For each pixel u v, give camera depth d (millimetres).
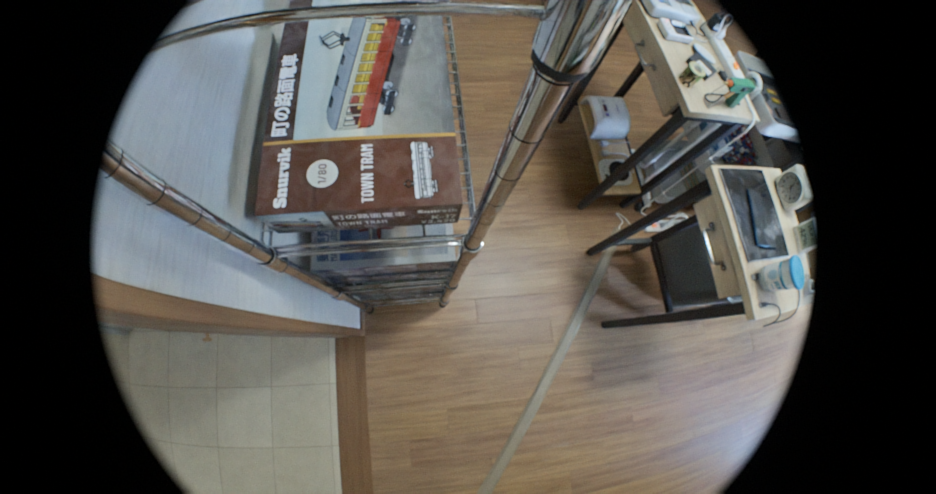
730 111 768
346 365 1180
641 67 1213
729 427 1219
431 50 447
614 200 1475
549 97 161
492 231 1380
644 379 1256
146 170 204
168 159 275
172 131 279
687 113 758
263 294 466
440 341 1235
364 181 381
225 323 348
